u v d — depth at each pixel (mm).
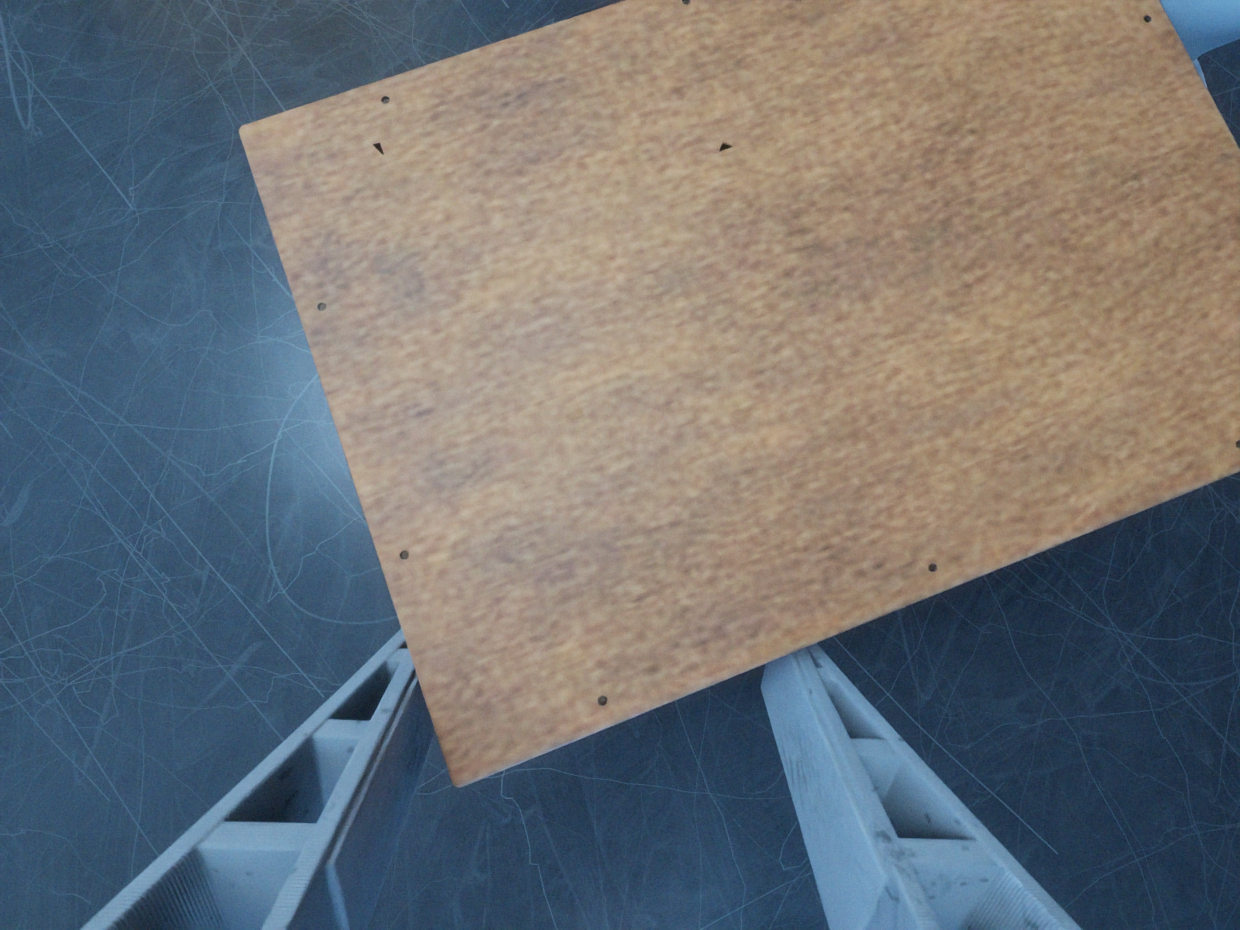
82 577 204
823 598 94
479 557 94
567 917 193
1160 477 97
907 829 85
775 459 96
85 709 199
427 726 100
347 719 87
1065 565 210
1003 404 98
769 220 102
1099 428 98
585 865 195
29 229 219
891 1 107
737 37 106
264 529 207
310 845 65
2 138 223
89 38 229
